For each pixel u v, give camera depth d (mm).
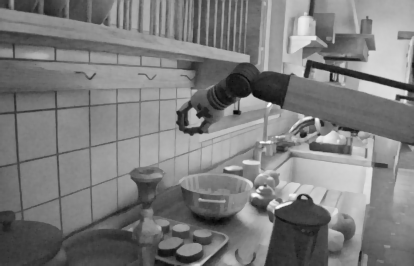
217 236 982
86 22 527
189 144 1354
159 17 1005
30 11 451
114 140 958
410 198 4281
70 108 803
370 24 2852
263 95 726
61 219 815
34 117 715
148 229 544
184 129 936
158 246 873
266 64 2448
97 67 835
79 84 791
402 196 4346
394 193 4459
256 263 861
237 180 1218
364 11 5589
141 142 1071
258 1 1149
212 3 1217
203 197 1034
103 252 802
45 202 772
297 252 638
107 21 577
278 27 2435
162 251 860
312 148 2285
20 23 424
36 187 739
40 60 716
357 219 1166
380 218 3598
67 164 813
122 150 994
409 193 4479
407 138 623
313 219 635
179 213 1154
